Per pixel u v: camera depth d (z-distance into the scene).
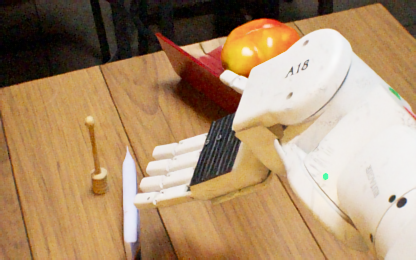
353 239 0.540
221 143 0.725
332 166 0.539
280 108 0.594
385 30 1.190
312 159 0.555
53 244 0.890
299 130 0.598
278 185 0.949
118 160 0.992
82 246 0.886
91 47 2.509
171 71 1.129
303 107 0.580
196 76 1.039
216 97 1.038
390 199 0.469
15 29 2.608
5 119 1.061
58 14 2.667
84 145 1.015
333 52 0.582
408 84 1.088
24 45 2.534
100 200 0.940
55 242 0.892
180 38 2.529
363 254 0.863
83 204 0.936
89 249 0.883
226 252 0.873
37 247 0.887
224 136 0.729
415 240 0.423
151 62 1.147
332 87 0.576
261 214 0.914
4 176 0.977
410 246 0.426
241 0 2.690
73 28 2.597
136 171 0.976
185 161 0.779
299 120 0.591
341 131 0.547
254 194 0.939
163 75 1.122
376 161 0.505
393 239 0.450
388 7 2.630
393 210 0.461
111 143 1.017
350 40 1.172
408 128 0.516
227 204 0.928
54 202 0.940
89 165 0.987
